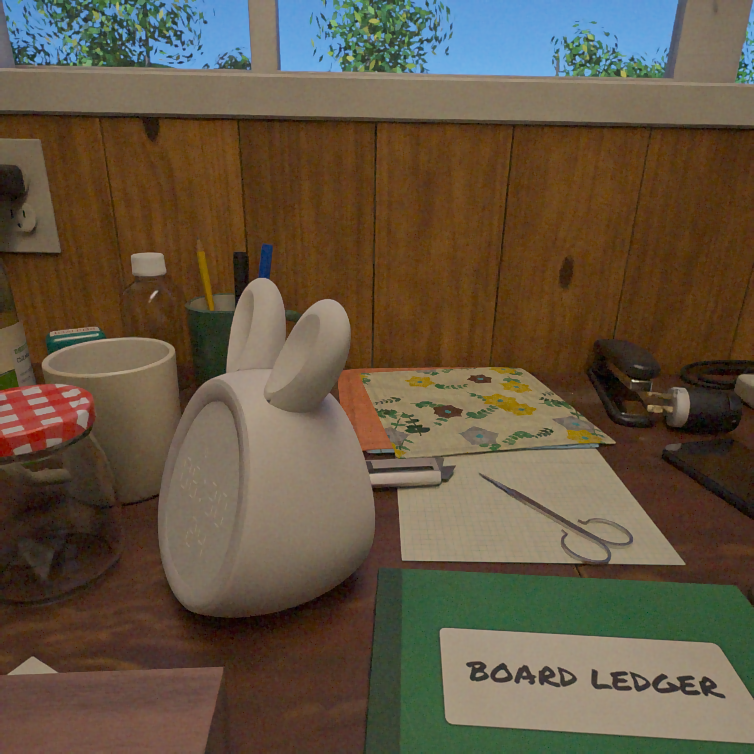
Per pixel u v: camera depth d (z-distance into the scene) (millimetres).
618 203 585
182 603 271
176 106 548
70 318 632
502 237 605
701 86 541
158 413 367
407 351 646
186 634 273
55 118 557
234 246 602
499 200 585
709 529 362
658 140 563
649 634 260
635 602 279
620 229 595
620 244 601
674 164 572
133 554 328
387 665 241
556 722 217
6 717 157
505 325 634
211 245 602
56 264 610
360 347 645
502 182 578
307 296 623
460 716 219
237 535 239
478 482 408
